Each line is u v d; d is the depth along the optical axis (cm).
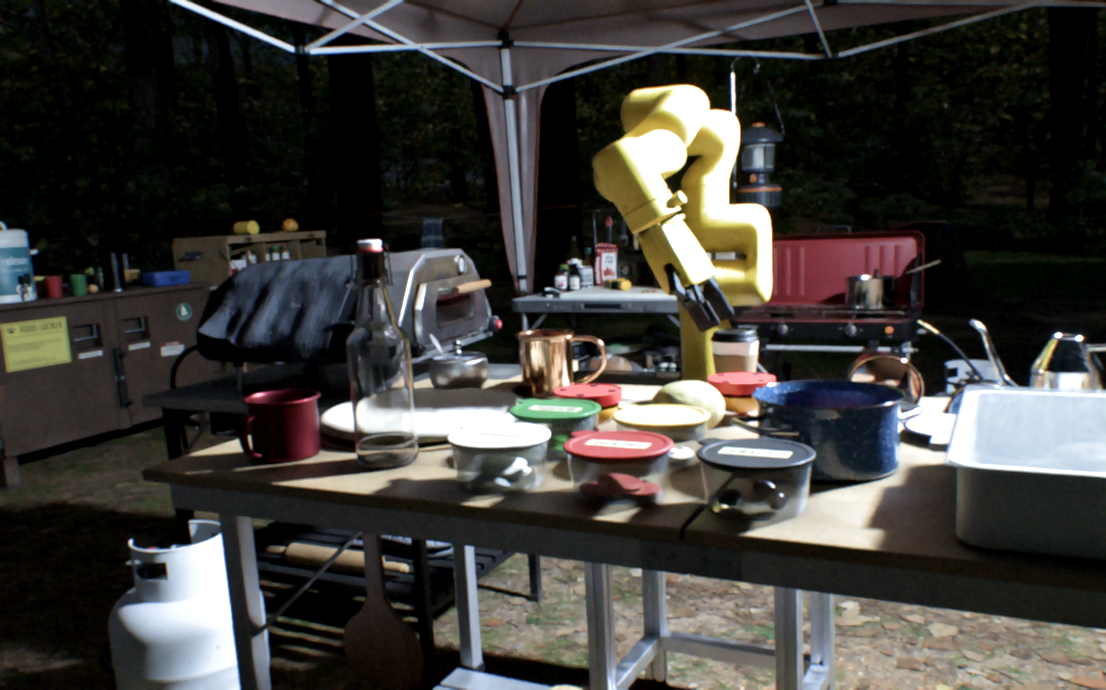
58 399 415.4
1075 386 107.4
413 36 386.4
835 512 83.2
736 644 200.5
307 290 214.7
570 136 995.7
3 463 397.9
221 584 199.6
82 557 311.2
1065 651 217.0
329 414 123.9
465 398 135.1
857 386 101.9
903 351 306.3
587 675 216.5
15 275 395.9
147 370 457.7
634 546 85.4
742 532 79.2
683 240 130.3
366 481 100.1
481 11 411.4
